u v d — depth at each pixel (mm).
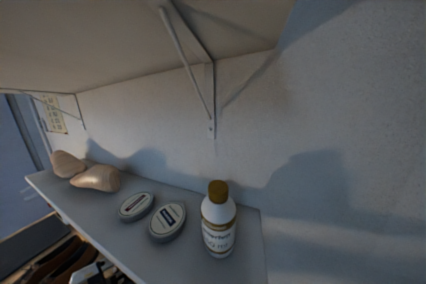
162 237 173
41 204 1137
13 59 152
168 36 130
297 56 158
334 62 145
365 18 125
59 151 419
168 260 156
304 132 177
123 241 181
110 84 327
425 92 120
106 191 286
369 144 150
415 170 138
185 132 266
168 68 231
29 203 1065
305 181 193
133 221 214
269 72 177
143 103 297
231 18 106
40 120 661
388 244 166
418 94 123
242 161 230
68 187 321
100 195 288
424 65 116
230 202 160
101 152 458
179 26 110
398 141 138
